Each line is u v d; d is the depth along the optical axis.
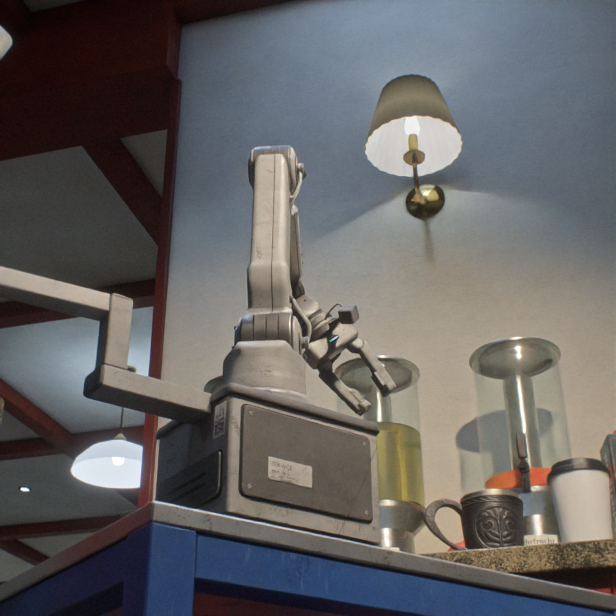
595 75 2.559
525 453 1.827
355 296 2.447
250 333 1.237
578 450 2.119
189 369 2.479
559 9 2.692
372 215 2.545
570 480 1.469
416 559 0.855
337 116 2.729
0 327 4.841
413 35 2.791
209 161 2.779
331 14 2.915
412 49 2.768
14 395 5.663
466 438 2.199
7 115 3.085
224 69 2.929
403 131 2.548
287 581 0.770
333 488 1.070
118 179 3.807
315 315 1.582
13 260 4.475
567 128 2.507
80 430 6.223
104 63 2.969
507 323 2.302
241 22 3.002
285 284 1.275
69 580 0.815
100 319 1.065
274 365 1.150
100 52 2.996
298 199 2.633
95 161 3.709
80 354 5.300
